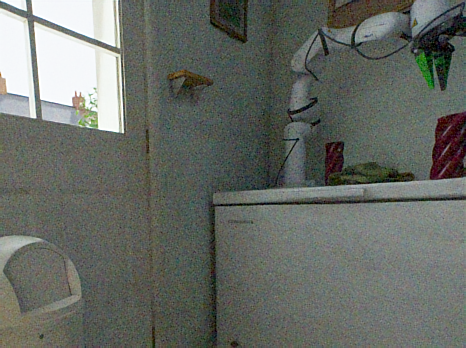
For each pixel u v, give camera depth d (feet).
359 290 4.331
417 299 3.969
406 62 5.575
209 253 5.855
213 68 5.607
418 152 5.551
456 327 3.802
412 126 5.572
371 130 5.913
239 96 6.184
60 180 3.817
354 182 4.383
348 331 4.464
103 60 5.086
